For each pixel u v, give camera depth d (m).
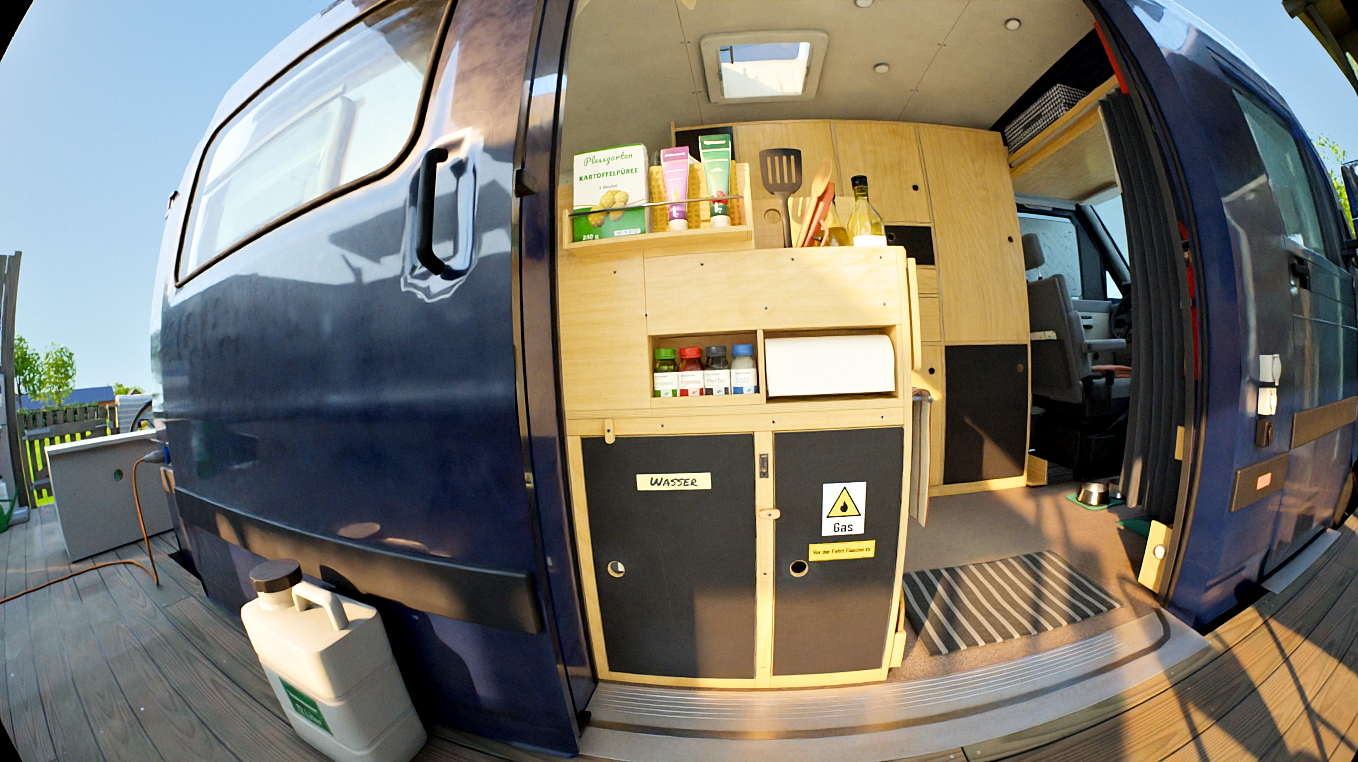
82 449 0.641
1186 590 0.525
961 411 1.740
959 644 0.766
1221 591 0.458
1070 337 1.569
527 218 0.625
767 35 1.251
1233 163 0.385
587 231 0.685
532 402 0.642
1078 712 0.452
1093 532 1.099
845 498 0.707
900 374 0.681
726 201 0.655
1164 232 0.742
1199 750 0.200
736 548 0.740
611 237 0.681
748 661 0.754
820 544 0.719
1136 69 0.515
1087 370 1.551
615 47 1.320
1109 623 0.644
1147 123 0.558
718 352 0.732
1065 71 1.214
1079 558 0.973
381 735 0.456
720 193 0.651
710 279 0.711
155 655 0.422
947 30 1.088
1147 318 0.895
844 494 0.707
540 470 0.655
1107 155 1.249
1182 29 0.394
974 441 1.739
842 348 0.703
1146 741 0.301
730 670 0.761
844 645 0.726
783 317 0.700
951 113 1.668
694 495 0.743
